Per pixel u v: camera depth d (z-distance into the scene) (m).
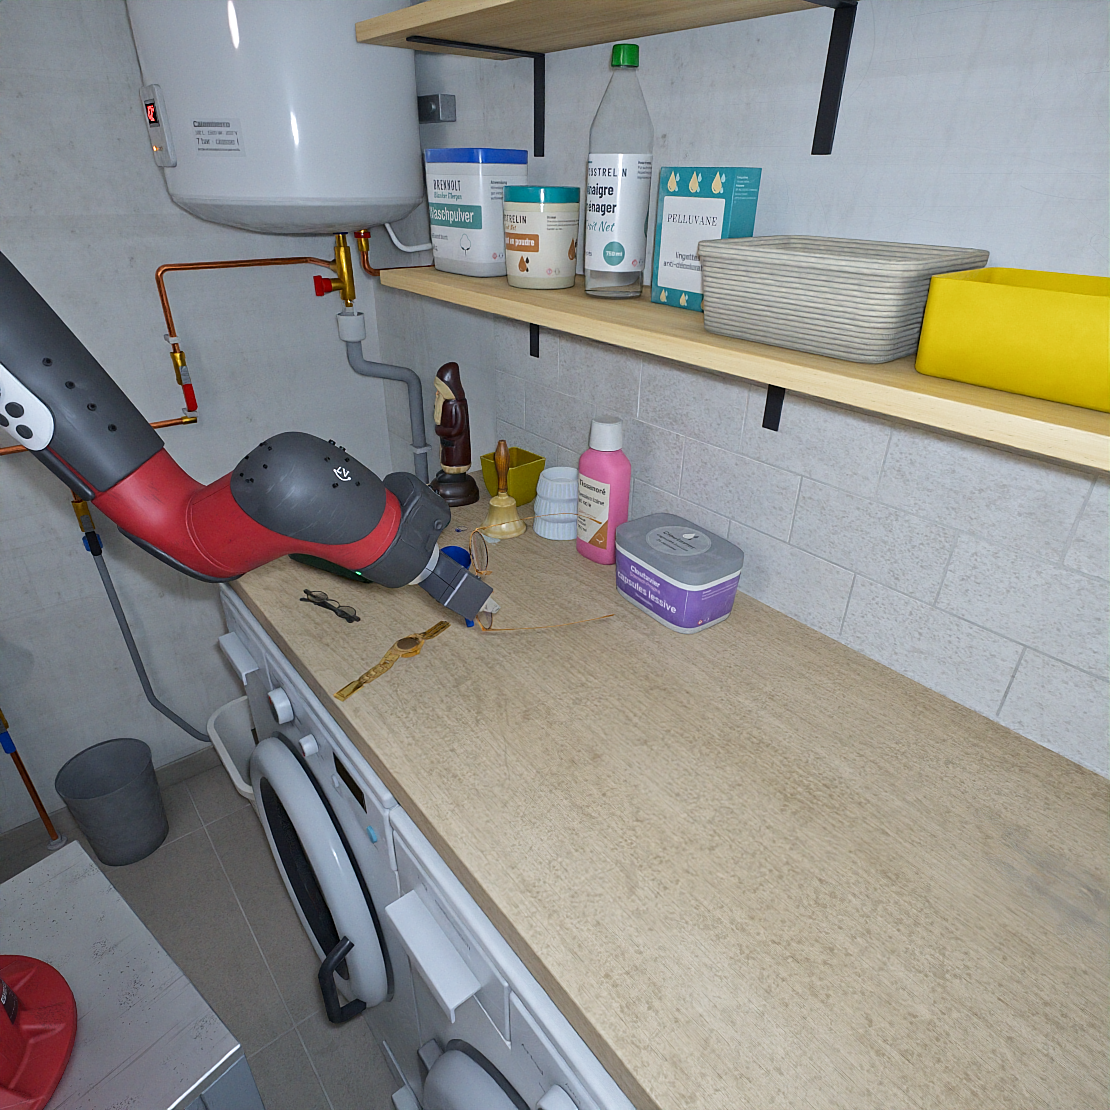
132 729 1.743
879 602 0.877
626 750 0.751
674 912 0.587
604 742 0.762
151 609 1.659
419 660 0.884
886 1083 0.479
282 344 1.617
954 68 0.662
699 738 0.769
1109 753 0.723
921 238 0.727
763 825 0.667
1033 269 0.660
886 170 0.734
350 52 1.052
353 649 0.902
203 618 1.749
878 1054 0.494
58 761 1.658
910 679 0.866
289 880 1.267
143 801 1.608
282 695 0.973
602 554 1.096
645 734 0.773
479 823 0.664
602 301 0.887
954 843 0.653
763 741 0.767
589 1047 0.527
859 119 0.740
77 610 1.558
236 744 1.797
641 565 0.956
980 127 0.660
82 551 1.519
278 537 0.586
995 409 0.495
